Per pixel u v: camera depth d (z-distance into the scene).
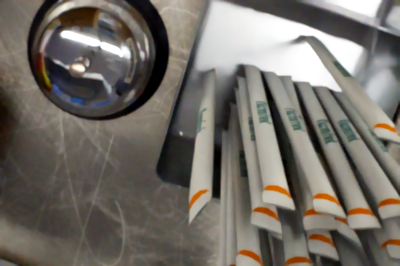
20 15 0.402
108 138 0.423
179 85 0.333
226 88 0.410
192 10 0.399
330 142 0.281
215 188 0.359
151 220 0.438
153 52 0.388
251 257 0.219
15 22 0.403
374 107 0.228
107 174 0.429
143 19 0.383
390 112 0.338
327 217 0.215
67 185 0.432
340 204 0.229
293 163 0.289
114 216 0.437
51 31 0.365
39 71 0.373
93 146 0.424
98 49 0.362
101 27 0.362
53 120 0.420
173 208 0.435
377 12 0.395
